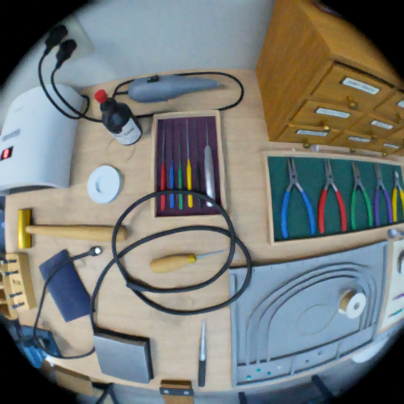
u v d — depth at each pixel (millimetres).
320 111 195
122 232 288
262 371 275
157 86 290
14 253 286
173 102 330
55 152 271
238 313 289
